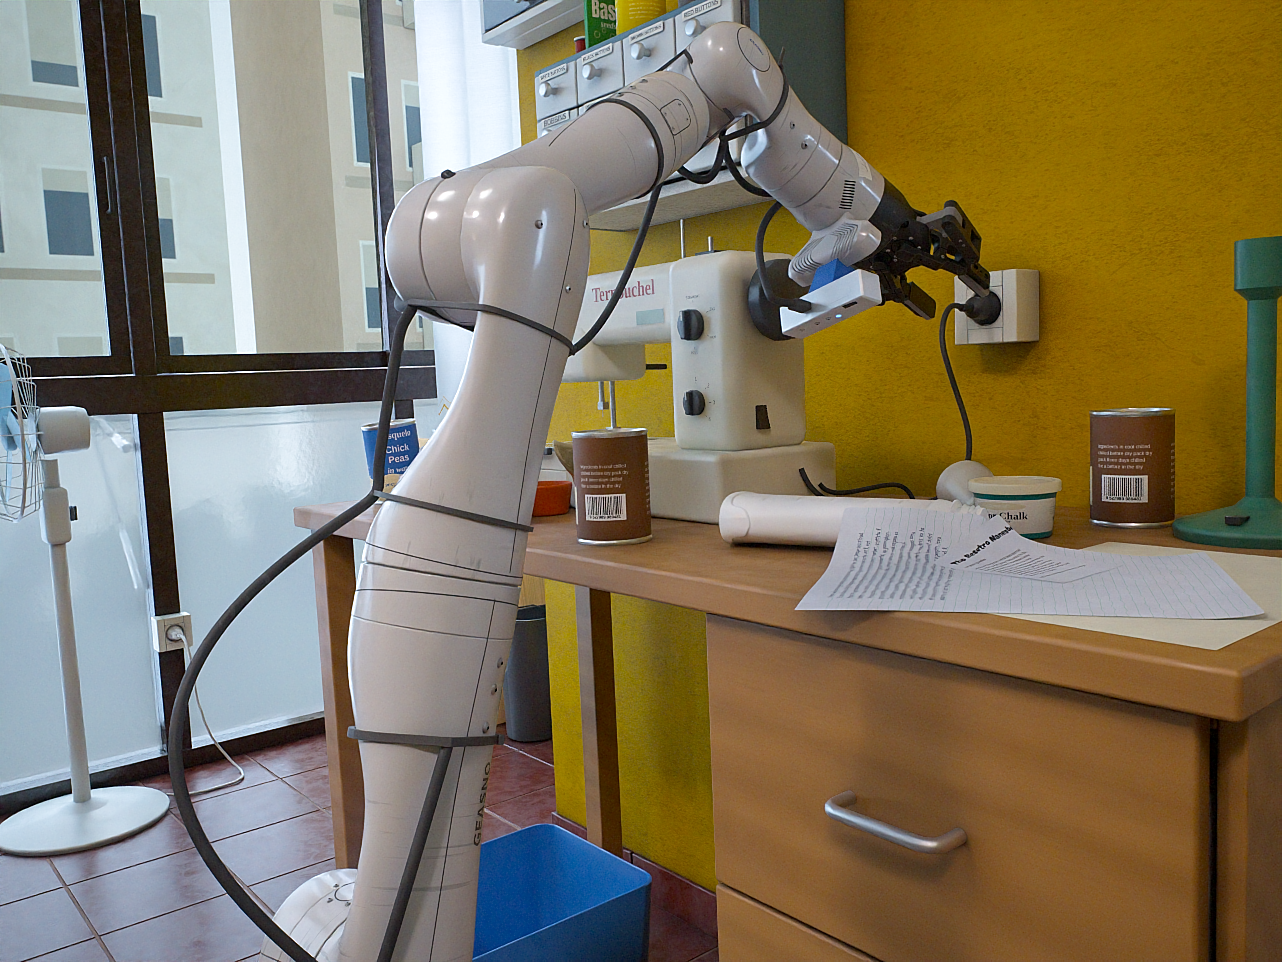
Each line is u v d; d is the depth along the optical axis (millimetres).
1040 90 1182
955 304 1167
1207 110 1050
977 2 1231
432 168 2926
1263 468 892
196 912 1906
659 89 755
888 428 1386
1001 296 1189
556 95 1573
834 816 726
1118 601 687
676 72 831
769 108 828
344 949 542
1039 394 1217
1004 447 1258
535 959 1302
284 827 2263
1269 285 868
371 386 2923
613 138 717
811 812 788
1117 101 1117
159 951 1777
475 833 588
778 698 803
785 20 1307
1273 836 591
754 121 1299
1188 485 1099
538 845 1615
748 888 849
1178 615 644
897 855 729
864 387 1410
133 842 2219
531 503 613
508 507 590
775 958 833
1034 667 616
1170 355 1100
